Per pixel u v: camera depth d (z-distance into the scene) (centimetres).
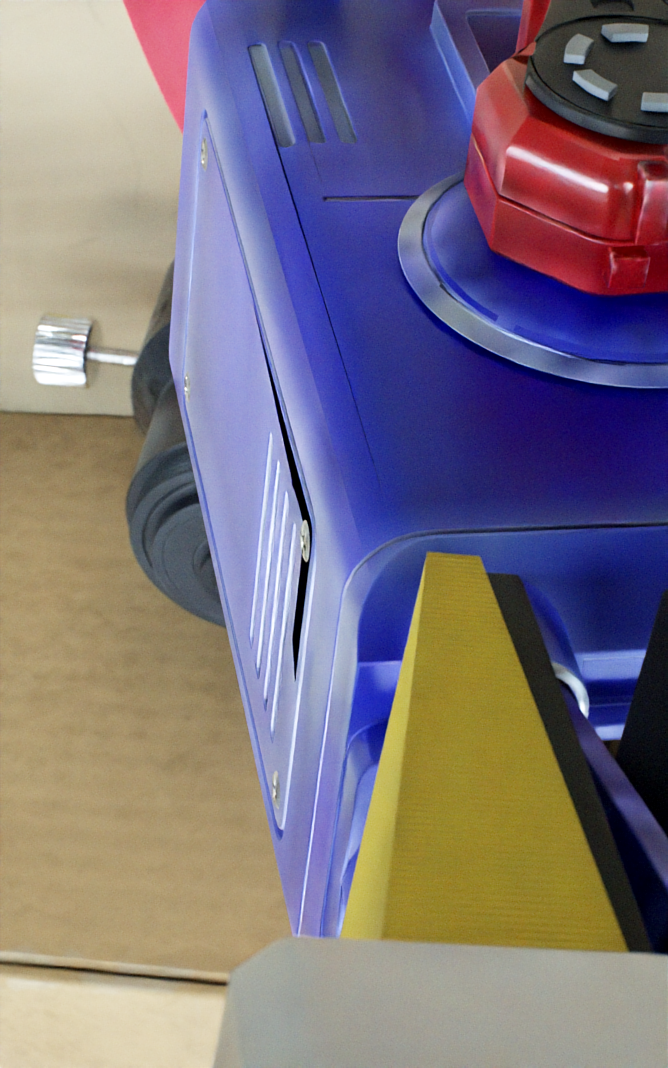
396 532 11.5
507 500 11.7
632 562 11.6
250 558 14.2
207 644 51.6
